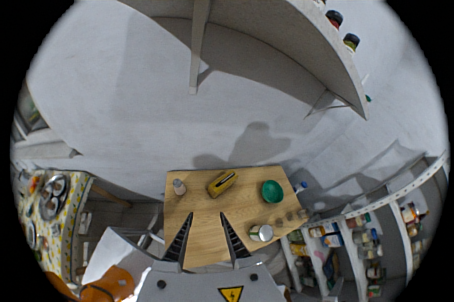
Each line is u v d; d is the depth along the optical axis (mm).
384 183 321
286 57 208
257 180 638
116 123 240
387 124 297
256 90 290
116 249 244
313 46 87
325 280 375
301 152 749
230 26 128
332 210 717
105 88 150
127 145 324
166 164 489
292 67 234
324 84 265
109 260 193
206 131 386
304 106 372
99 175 400
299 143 622
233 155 560
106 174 414
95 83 124
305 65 199
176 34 129
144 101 229
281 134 502
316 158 960
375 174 402
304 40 85
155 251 649
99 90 143
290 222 496
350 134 605
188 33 135
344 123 547
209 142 439
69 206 173
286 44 131
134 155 377
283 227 469
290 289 586
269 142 537
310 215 488
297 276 631
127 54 121
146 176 534
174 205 416
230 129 406
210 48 174
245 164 678
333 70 118
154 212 886
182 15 91
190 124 342
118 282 126
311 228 685
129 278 180
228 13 79
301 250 727
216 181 458
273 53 199
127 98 201
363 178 496
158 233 770
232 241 105
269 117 394
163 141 368
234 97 298
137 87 191
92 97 143
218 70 223
